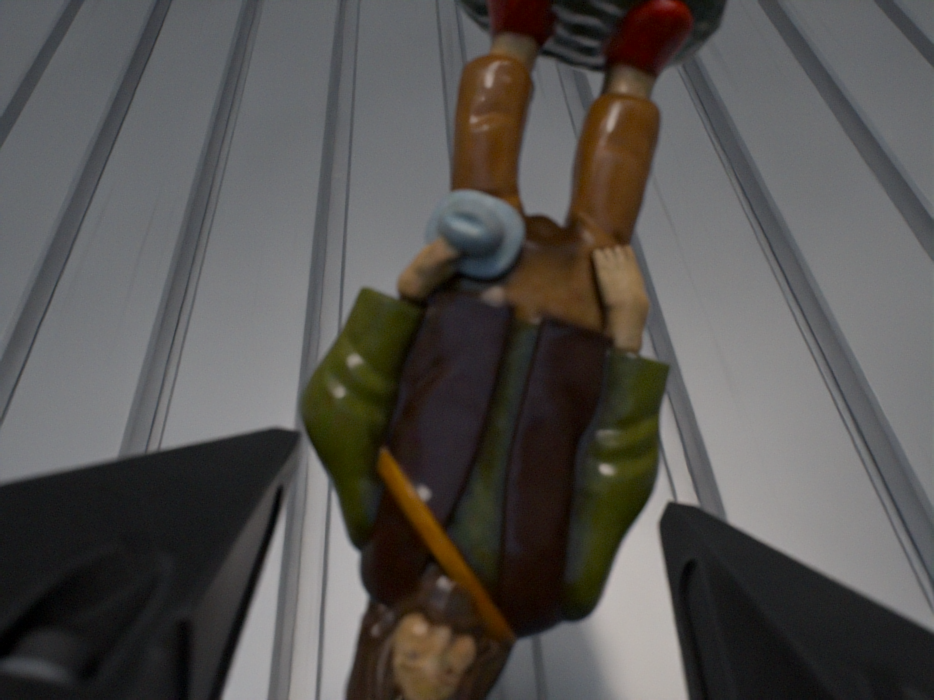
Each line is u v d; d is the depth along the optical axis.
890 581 0.158
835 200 0.235
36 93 0.313
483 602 0.092
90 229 0.252
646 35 0.112
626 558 0.165
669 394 0.207
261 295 0.226
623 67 0.117
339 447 0.099
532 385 0.099
